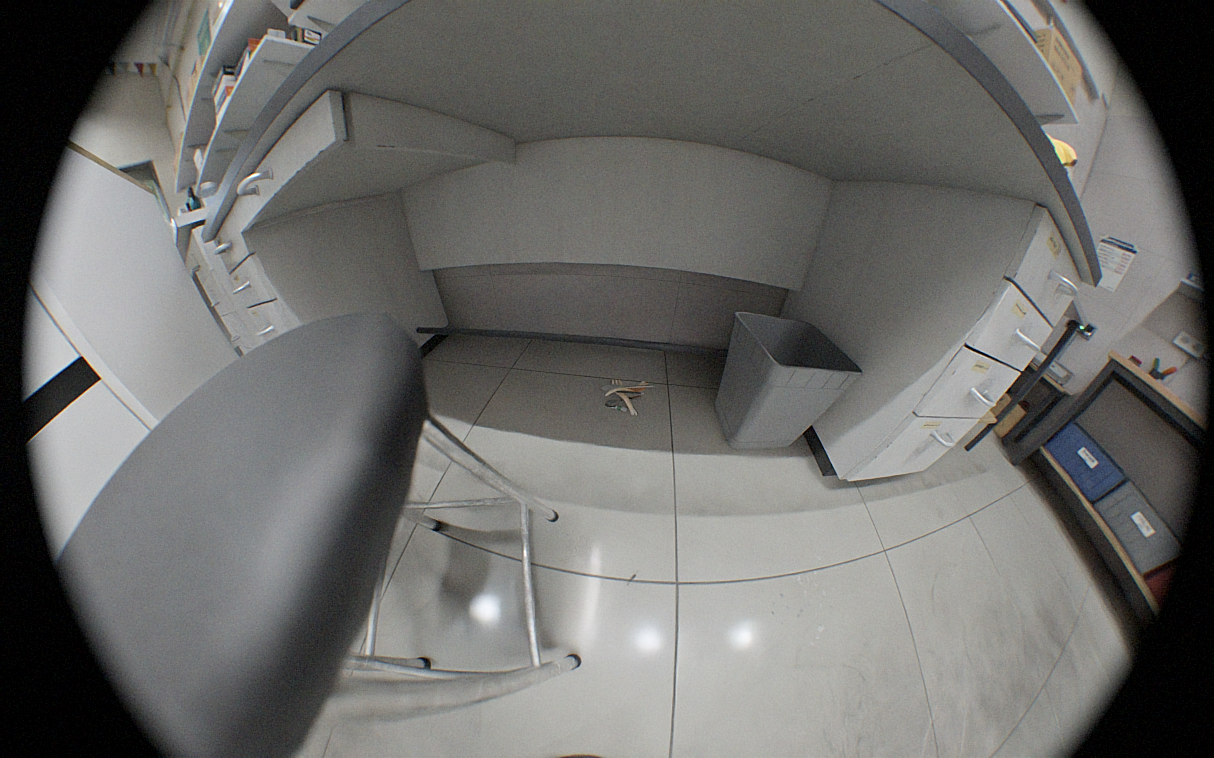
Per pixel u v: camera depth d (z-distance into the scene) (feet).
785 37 0.267
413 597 0.911
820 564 1.139
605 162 1.788
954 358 0.654
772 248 2.063
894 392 1.086
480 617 0.932
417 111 0.641
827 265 1.795
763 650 0.790
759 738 0.385
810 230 1.853
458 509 1.465
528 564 0.844
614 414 2.335
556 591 1.130
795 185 1.625
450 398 2.371
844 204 1.430
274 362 0.218
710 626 0.958
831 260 1.730
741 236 2.055
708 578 1.198
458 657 0.715
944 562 0.760
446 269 2.907
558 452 1.962
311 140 0.330
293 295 1.058
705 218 2.010
